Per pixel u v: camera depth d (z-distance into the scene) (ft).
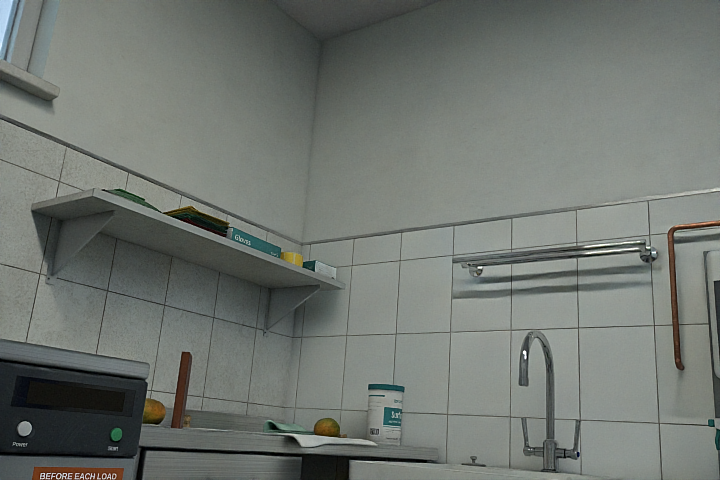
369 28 8.953
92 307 6.068
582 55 7.081
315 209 8.622
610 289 6.249
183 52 7.298
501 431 6.466
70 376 3.312
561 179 6.838
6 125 5.595
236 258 6.742
